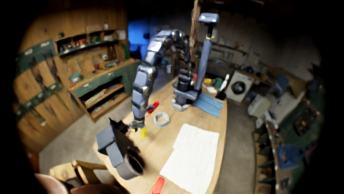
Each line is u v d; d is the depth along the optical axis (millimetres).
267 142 808
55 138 643
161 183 268
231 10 1341
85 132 1029
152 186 255
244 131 1274
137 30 3307
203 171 313
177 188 253
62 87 790
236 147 1033
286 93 750
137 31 3338
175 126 571
